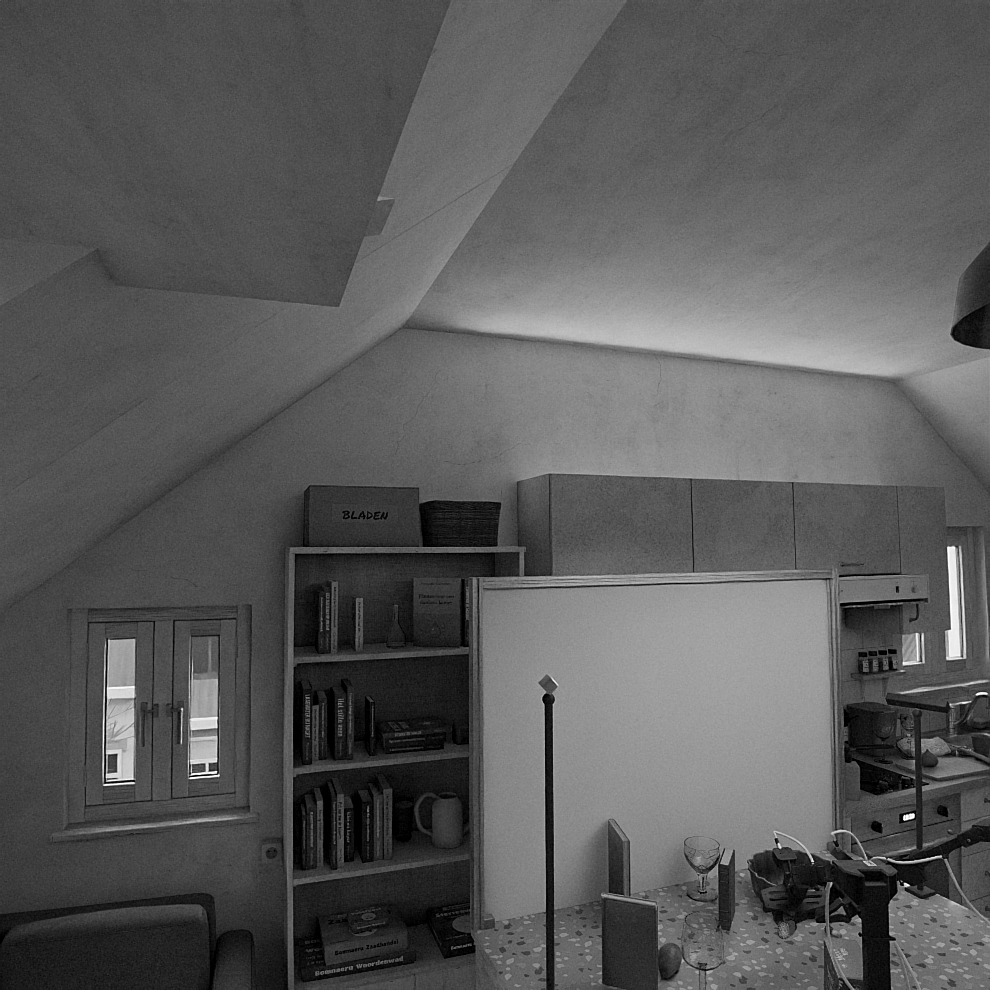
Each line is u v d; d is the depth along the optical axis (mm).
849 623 3207
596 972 1596
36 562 1787
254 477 2395
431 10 368
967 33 1070
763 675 2197
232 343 1270
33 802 2083
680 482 2596
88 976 1813
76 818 2170
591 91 1248
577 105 1289
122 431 1280
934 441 3550
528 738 1908
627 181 1567
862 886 1151
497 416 2722
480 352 2720
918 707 1951
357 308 1751
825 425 3296
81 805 2178
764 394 3183
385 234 1319
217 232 633
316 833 2171
